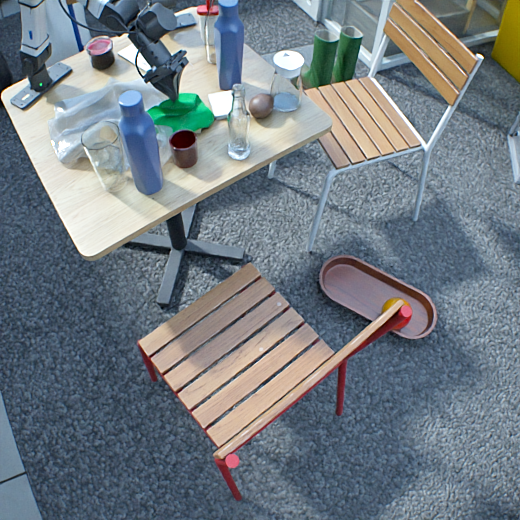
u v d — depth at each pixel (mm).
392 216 1988
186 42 1386
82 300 1760
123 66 1326
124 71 1314
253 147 1166
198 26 1432
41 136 1182
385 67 2478
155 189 1081
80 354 1653
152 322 1726
